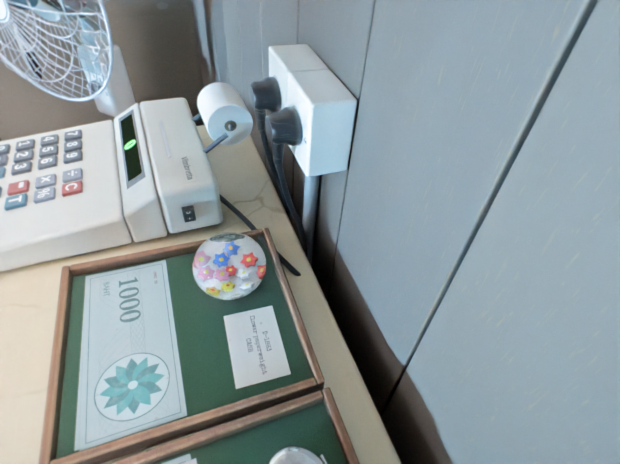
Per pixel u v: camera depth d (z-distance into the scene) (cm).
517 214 18.1
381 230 31.6
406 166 26.1
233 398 30.9
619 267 14.2
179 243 42.7
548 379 18.4
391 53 25.0
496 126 18.1
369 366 40.7
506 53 16.8
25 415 29.4
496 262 20.0
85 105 136.1
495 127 18.2
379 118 28.1
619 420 15.4
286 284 37.8
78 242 38.5
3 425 28.8
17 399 30.1
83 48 86.9
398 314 31.8
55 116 135.0
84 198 40.4
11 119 130.8
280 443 28.9
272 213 47.3
